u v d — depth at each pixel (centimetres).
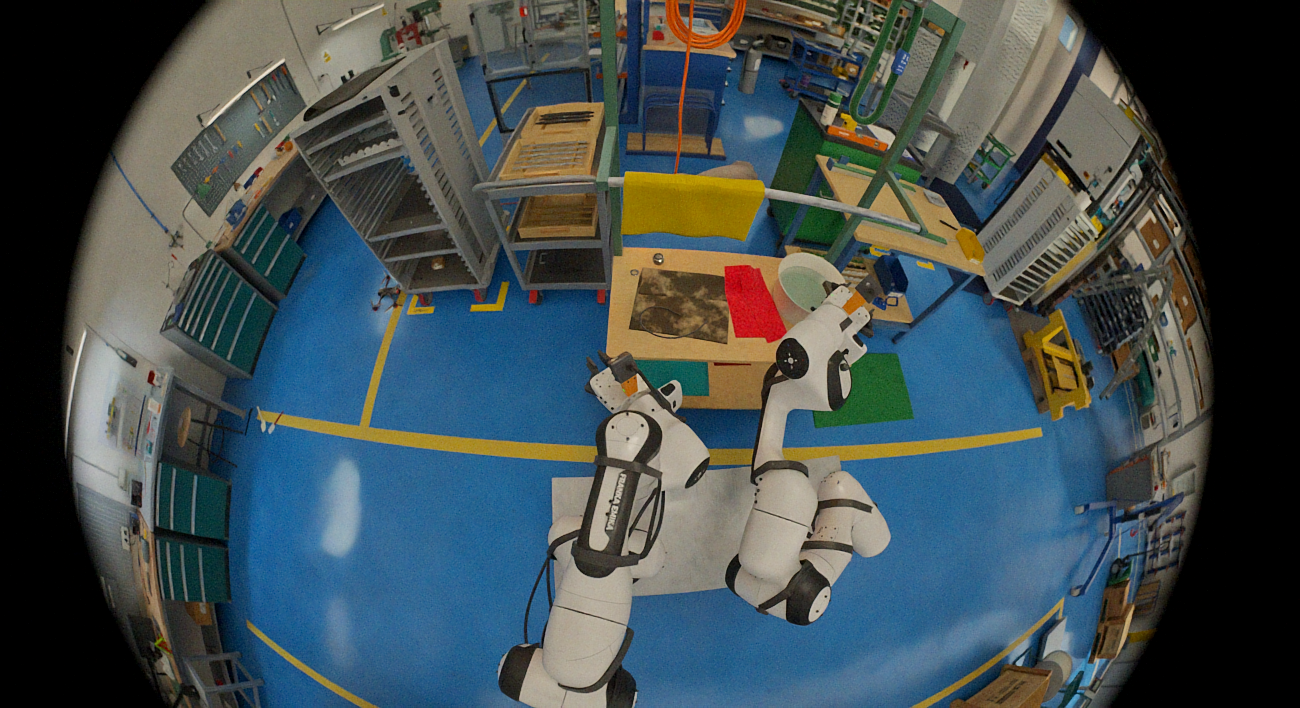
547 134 131.0
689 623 136.6
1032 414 172.8
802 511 50.0
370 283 209.4
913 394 179.8
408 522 150.5
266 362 185.0
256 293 173.7
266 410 169.6
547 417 173.9
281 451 159.1
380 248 149.5
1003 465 158.8
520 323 194.4
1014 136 363.9
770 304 110.3
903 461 164.1
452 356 186.4
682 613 138.6
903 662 117.1
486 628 132.5
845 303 60.5
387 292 202.1
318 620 119.5
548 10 369.7
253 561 124.7
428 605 134.4
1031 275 167.9
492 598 138.9
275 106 146.6
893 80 42.2
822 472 108.5
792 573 49.6
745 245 218.9
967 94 166.4
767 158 263.9
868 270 181.9
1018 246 157.4
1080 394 122.6
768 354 104.7
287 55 118.0
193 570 74.3
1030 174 119.5
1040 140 288.1
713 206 66.9
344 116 93.0
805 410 176.1
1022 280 175.5
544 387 179.9
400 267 171.3
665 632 135.0
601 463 47.7
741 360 103.9
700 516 103.8
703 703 119.1
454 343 189.6
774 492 52.9
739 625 135.5
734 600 140.5
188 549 76.7
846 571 143.0
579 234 154.1
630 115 272.6
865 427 172.2
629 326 107.6
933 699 100.1
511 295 201.9
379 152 101.7
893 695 108.4
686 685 123.6
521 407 175.7
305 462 158.0
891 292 176.7
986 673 97.1
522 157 127.9
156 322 81.9
